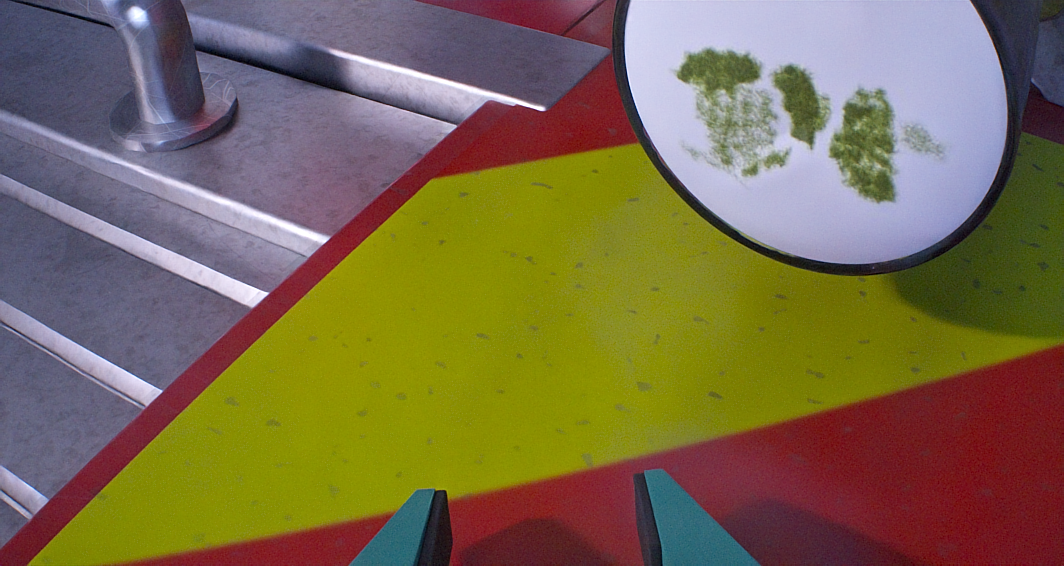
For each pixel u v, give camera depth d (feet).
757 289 0.851
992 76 0.590
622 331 0.820
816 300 0.841
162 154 1.064
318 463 0.730
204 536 0.683
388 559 0.553
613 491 0.709
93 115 1.127
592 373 0.789
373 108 1.113
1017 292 0.842
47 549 0.670
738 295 0.847
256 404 0.770
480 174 0.970
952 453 0.722
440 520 0.615
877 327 0.817
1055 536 0.664
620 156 0.986
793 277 0.861
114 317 0.934
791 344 0.806
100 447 0.820
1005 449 0.722
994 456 0.718
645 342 0.811
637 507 0.634
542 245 0.896
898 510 0.689
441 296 0.852
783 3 0.614
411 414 0.762
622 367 0.793
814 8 0.606
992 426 0.738
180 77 1.063
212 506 0.701
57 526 0.688
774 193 0.693
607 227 0.911
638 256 0.883
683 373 0.787
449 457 0.733
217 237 1.015
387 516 0.696
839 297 0.843
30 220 1.045
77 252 1.004
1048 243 0.887
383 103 1.132
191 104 1.087
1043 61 1.028
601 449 0.736
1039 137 1.007
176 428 0.753
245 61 1.215
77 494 0.709
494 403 0.769
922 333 0.810
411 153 1.051
